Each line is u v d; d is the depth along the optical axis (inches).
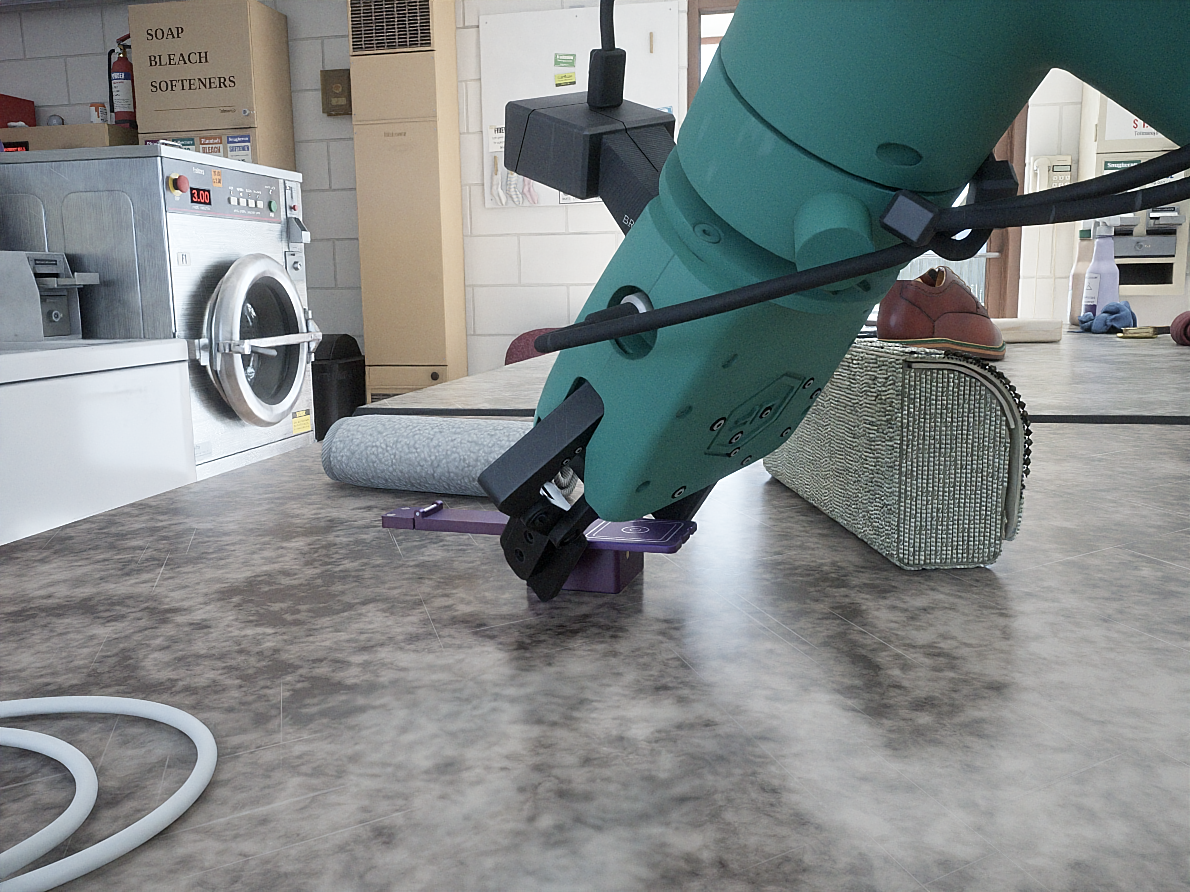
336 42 165.08
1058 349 64.68
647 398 11.52
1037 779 9.90
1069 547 18.30
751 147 9.91
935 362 18.05
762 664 12.98
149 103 160.53
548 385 12.79
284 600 15.96
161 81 159.50
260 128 158.78
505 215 163.73
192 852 8.86
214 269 99.35
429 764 10.42
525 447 12.42
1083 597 15.45
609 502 12.62
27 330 89.17
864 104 9.13
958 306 55.48
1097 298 88.62
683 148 10.86
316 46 165.91
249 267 100.53
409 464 23.32
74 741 11.09
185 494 24.34
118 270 93.14
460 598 15.91
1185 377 46.09
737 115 9.94
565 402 12.41
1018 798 9.55
